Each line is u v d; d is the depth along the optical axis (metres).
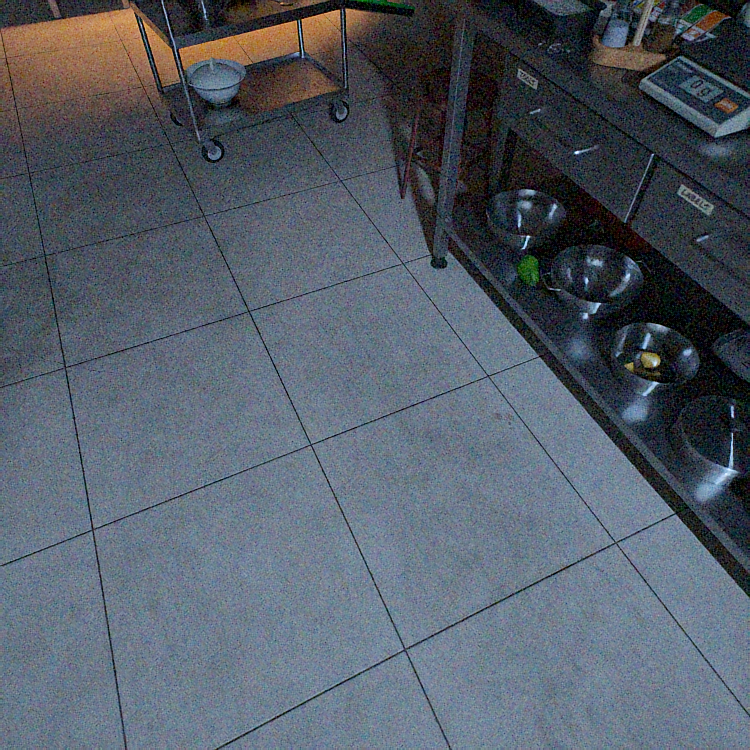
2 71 3.101
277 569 1.429
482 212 1.982
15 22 3.488
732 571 1.428
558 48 1.242
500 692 1.262
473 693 1.261
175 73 3.112
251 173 2.527
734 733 1.221
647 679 1.280
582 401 1.749
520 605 1.375
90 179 2.493
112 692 1.267
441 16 3.583
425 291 2.056
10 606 1.382
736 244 0.973
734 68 1.020
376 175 2.517
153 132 2.737
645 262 1.642
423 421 1.705
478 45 3.326
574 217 1.961
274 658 1.305
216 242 2.231
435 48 3.306
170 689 1.269
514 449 1.644
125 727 1.227
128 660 1.305
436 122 2.797
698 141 1.006
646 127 1.055
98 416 1.720
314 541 1.474
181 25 2.258
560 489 1.565
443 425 1.696
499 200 1.896
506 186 2.232
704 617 1.361
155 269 2.132
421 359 1.856
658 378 1.478
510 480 1.582
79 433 1.683
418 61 3.205
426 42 3.355
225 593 1.394
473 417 1.713
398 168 2.551
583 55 1.220
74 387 1.788
